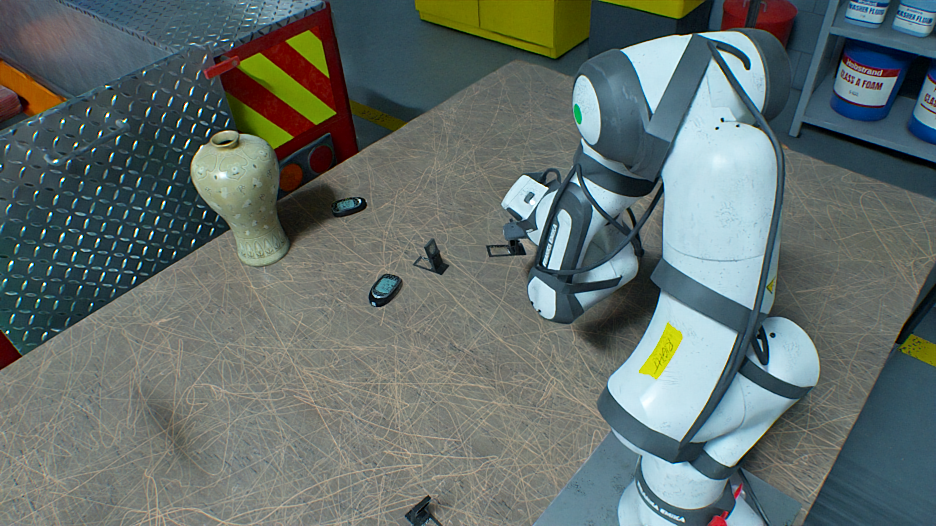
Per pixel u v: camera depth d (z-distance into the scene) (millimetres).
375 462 1062
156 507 1022
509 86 1978
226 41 1744
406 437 1094
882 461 1813
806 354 701
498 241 1451
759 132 576
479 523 976
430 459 1060
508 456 1056
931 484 1751
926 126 2718
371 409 1140
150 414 1157
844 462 1819
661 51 601
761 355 638
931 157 2693
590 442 1066
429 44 4029
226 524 996
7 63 3094
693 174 576
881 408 1940
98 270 1664
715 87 596
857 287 1283
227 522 998
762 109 624
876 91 2784
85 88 2460
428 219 1523
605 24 3392
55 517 1017
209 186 1254
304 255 1454
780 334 708
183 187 1761
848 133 2871
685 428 664
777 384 677
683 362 649
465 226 1496
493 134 1781
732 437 745
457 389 1161
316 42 1955
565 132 1767
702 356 640
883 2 2559
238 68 1786
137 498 1036
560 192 822
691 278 616
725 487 837
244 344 1269
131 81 1532
